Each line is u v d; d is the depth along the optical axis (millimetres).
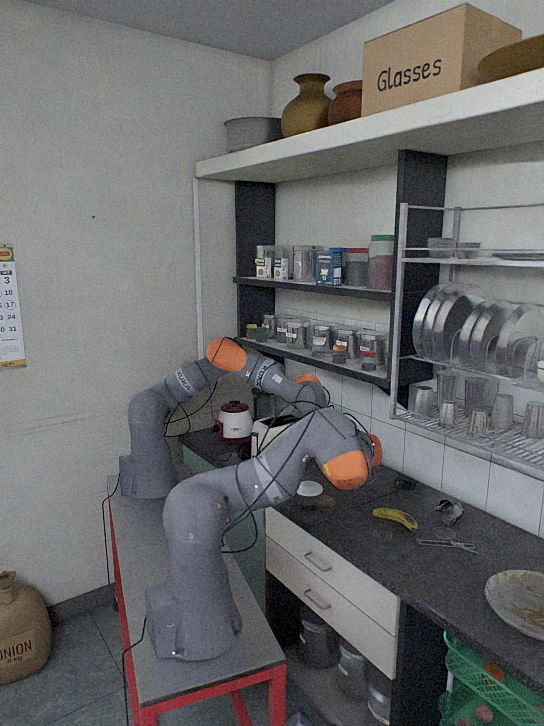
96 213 2264
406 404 2154
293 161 1994
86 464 2447
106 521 2559
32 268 2156
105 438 2477
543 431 1608
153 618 1347
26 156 2069
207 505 1311
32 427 2273
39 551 2393
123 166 2294
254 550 2206
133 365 2491
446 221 1904
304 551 1897
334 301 2462
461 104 1306
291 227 2657
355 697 2005
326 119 2030
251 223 2670
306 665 2174
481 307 1601
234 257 2704
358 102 1786
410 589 1488
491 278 1787
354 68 2171
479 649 1295
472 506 1960
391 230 2122
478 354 1573
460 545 1692
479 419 1607
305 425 1363
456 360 1729
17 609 2125
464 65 1395
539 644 1284
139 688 1270
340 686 2048
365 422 2387
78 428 2393
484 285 1813
